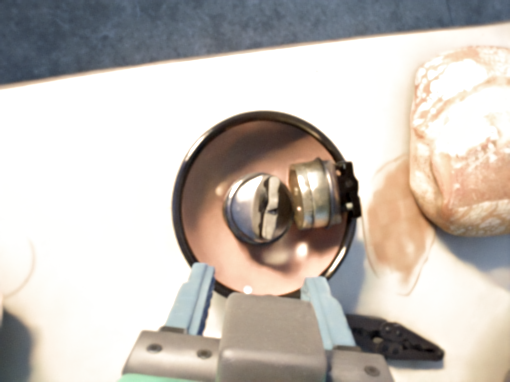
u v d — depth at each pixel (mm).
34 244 291
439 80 358
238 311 103
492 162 324
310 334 97
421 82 378
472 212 345
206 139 270
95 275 304
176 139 326
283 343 92
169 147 324
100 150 308
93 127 306
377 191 386
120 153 312
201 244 288
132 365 103
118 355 307
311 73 367
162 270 320
